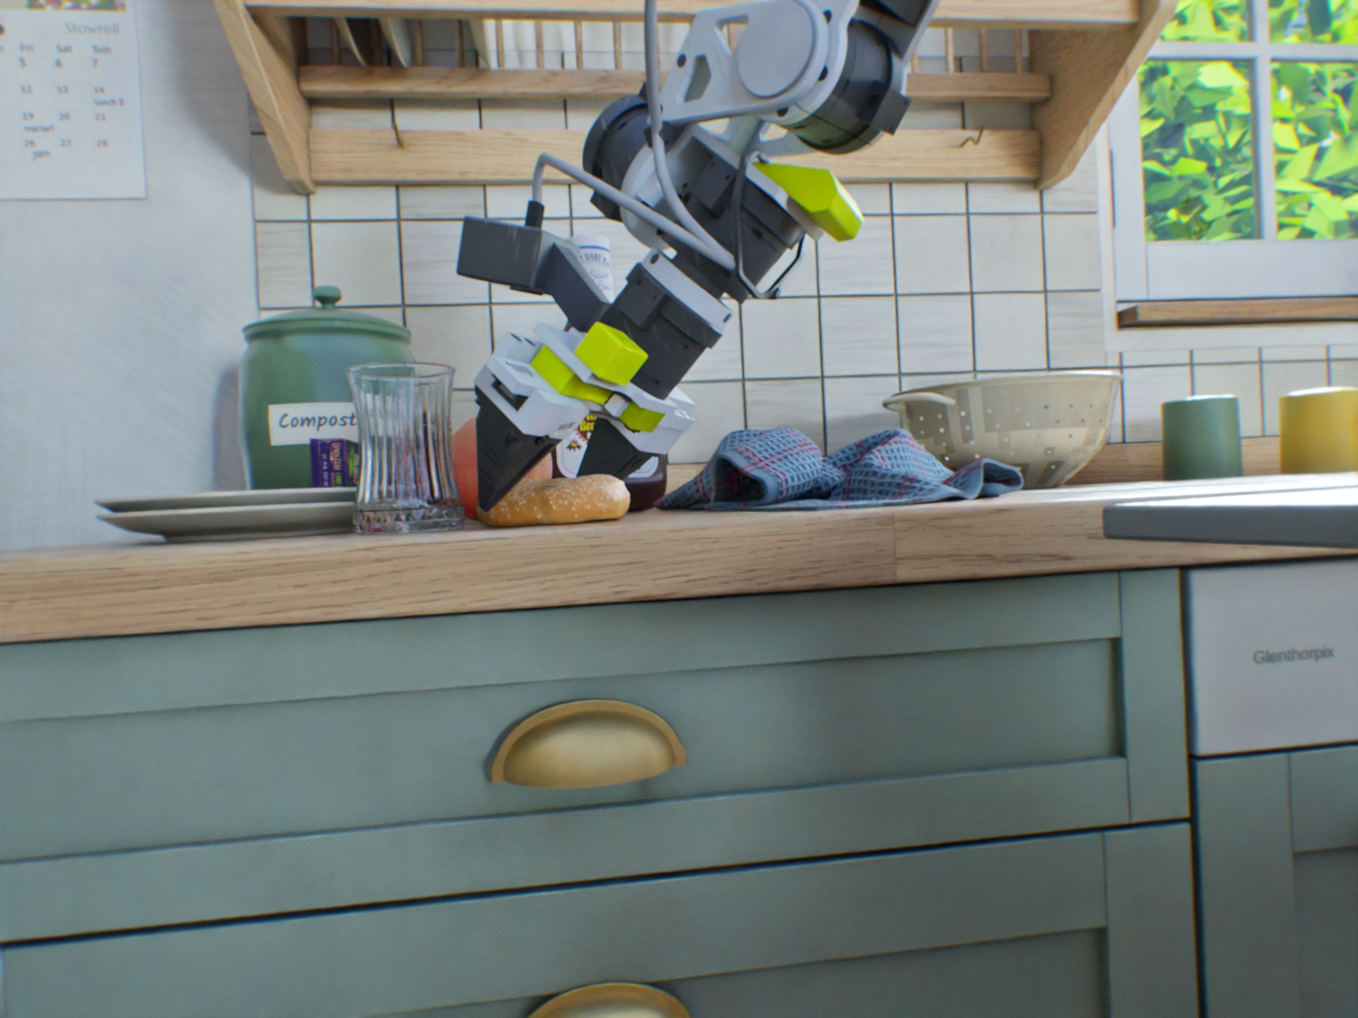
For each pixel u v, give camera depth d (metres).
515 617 0.467
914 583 0.503
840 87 0.407
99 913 0.442
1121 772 0.512
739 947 0.484
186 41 1.039
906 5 0.417
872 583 0.467
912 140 1.119
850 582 0.465
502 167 1.055
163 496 0.495
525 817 0.469
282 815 0.460
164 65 1.036
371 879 0.459
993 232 1.157
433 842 0.463
